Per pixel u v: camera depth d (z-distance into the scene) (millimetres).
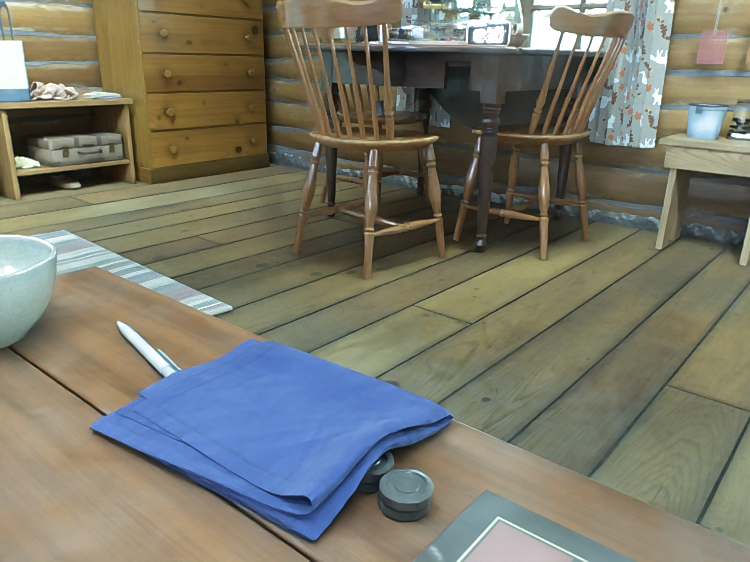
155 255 2284
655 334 1713
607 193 2879
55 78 3437
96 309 604
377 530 330
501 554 309
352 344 1614
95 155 3329
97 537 321
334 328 1706
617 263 2316
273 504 331
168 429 400
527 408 1336
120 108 3394
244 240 2493
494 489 364
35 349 520
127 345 531
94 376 479
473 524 329
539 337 1678
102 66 3564
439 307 1866
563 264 2291
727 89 2473
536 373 1486
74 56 3487
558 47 2075
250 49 3823
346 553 314
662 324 1780
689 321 1806
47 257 526
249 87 3882
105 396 452
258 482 350
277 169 4063
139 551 312
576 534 323
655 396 1403
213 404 428
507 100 2984
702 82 2522
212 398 436
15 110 3280
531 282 2095
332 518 326
